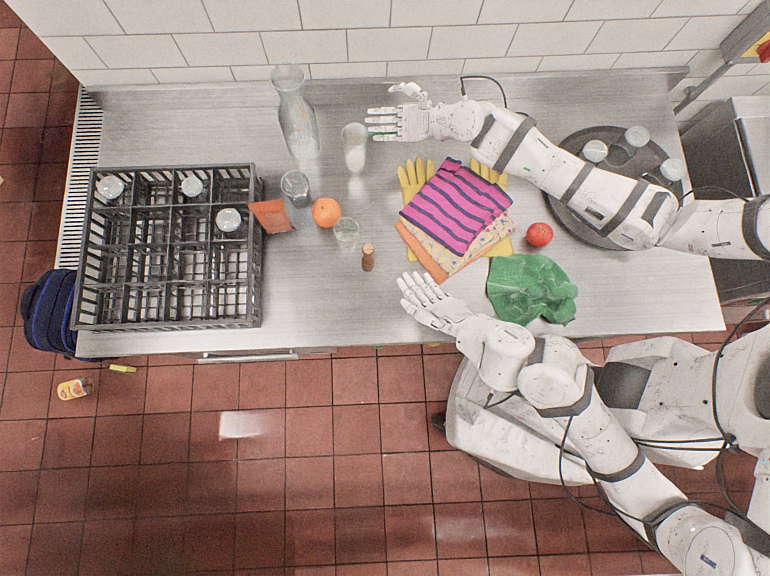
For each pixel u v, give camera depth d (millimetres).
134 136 1147
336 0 884
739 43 991
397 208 1101
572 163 770
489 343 660
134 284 966
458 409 1478
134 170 1019
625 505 665
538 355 644
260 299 1026
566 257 1071
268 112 1166
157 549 1689
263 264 1063
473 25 960
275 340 1019
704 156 1279
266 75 1084
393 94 1141
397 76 1106
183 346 1014
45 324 1485
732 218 626
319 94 1129
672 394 676
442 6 909
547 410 643
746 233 606
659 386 725
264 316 1032
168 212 1095
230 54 1013
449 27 962
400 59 1049
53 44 966
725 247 642
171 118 1160
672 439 684
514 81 1112
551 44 1024
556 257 1071
